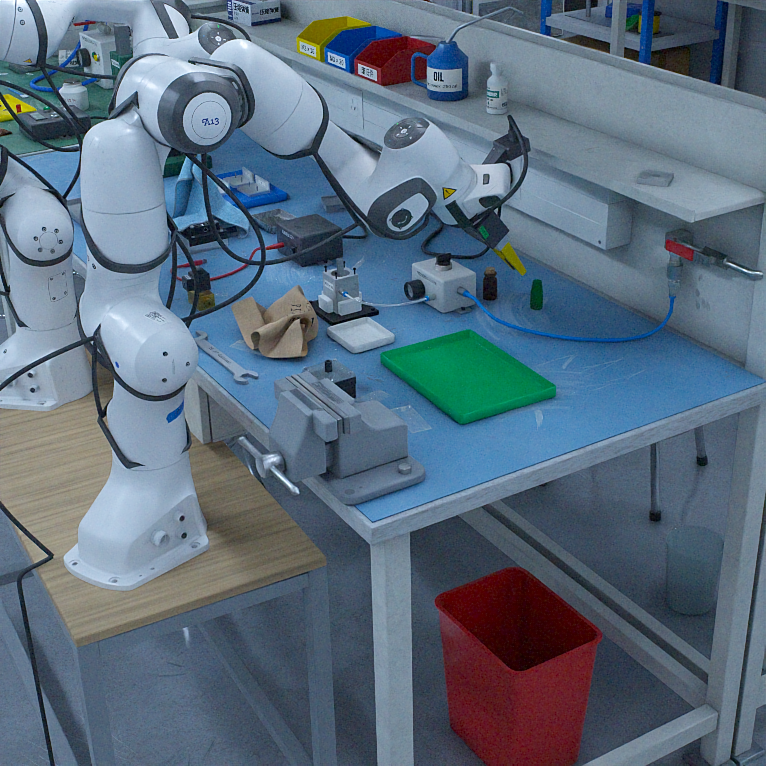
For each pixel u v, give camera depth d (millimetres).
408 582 1728
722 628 2201
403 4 2593
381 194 1915
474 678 2282
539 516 3085
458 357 2044
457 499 1690
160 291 2314
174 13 2195
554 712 2247
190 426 2174
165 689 2566
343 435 1675
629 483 3207
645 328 2130
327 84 2822
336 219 2623
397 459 1743
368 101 2688
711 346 2065
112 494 1876
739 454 2052
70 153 3065
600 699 2511
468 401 1913
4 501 2056
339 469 1699
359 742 2421
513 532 2825
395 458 1739
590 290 2279
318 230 2400
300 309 2116
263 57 1727
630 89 2073
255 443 3425
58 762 2223
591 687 2542
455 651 2316
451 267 2218
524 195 2301
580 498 3151
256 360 2058
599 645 2656
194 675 2601
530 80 2290
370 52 2526
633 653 2458
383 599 1726
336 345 2100
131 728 2469
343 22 2740
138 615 1786
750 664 2254
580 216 2179
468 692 2323
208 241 2477
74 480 2108
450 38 2329
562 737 2295
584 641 2277
